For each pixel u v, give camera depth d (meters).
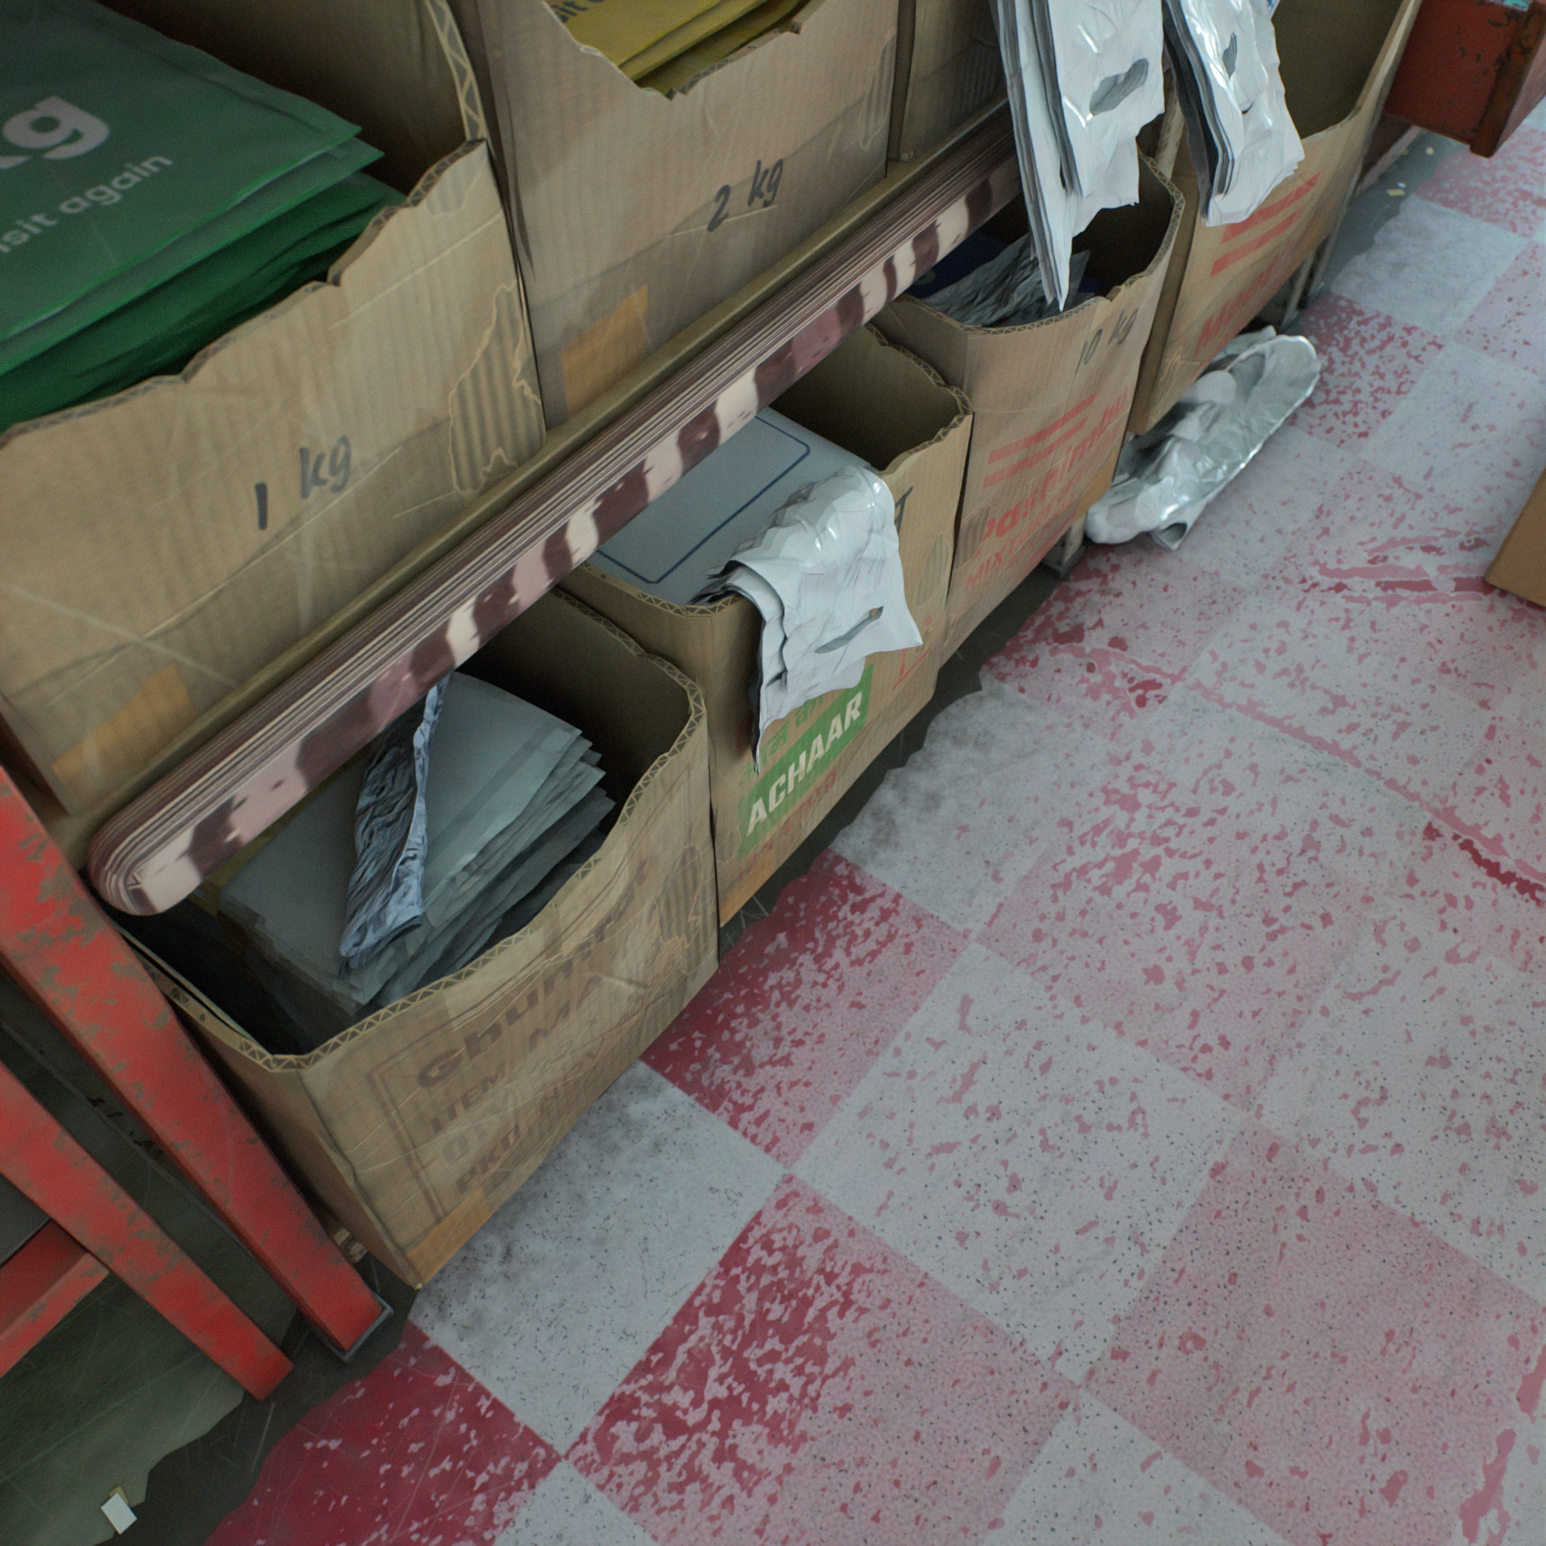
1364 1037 0.924
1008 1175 0.870
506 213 0.479
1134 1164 0.874
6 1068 0.496
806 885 0.989
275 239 0.442
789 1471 0.774
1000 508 0.861
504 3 0.435
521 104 0.460
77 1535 0.754
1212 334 1.073
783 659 0.663
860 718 0.833
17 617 0.398
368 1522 0.758
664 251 0.553
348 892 0.563
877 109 0.628
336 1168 0.590
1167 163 0.888
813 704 0.758
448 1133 0.626
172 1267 0.646
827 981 0.946
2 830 0.414
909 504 0.728
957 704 1.082
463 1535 0.755
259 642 0.481
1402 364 1.318
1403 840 1.013
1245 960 0.956
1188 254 0.953
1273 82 0.791
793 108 0.562
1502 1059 0.916
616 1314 0.821
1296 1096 0.900
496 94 0.455
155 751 0.469
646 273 0.553
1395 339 1.339
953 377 0.749
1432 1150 0.880
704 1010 0.933
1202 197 0.753
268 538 0.453
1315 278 1.343
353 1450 0.778
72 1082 0.780
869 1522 0.759
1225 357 1.245
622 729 0.694
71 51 0.472
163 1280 0.646
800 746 0.774
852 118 0.613
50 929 0.450
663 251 0.552
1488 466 1.239
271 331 0.401
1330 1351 0.811
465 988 0.540
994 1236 0.848
